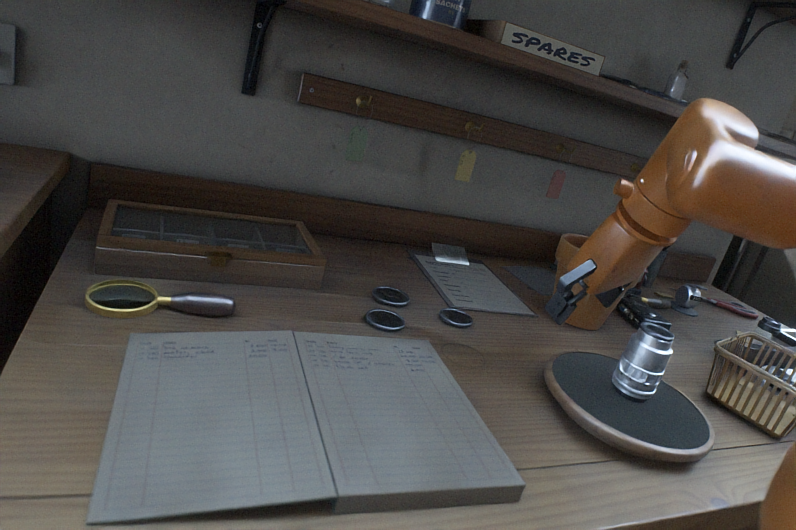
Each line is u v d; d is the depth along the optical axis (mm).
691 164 440
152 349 524
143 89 817
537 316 877
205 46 823
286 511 389
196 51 821
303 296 734
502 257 1152
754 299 3971
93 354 499
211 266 693
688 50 1133
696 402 727
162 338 545
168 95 832
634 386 618
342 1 669
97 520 337
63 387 447
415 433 484
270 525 374
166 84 825
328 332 659
